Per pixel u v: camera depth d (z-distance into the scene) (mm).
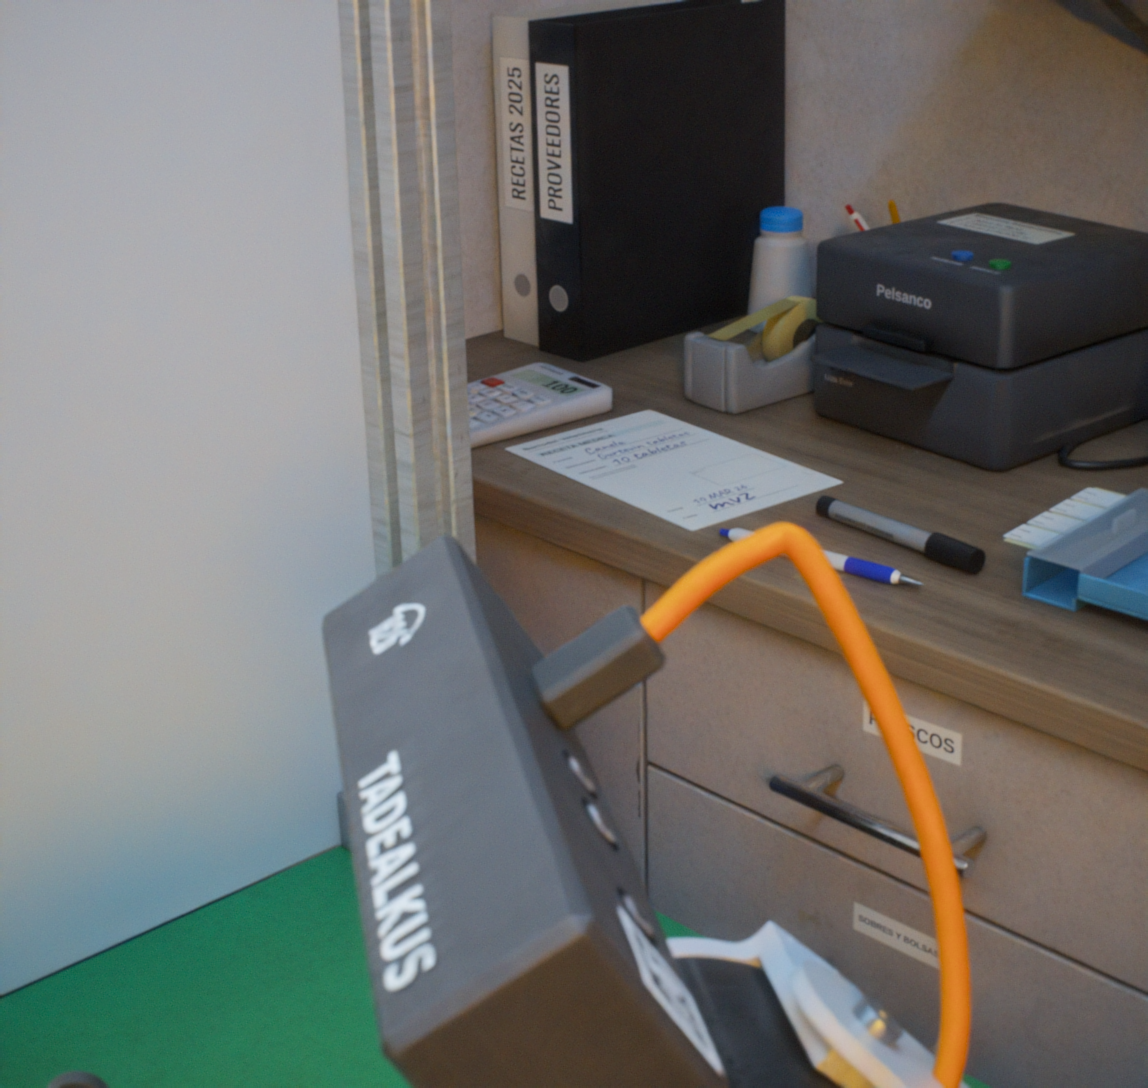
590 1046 190
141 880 967
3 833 901
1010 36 1550
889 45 1646
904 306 1358
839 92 1704
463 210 1656
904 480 1329
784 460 1372
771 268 1657
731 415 1472
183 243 883
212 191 886
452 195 936
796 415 1468
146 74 844
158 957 956
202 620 951
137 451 897
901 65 1643
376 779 239
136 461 898
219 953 959
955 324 1325
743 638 1216
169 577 930
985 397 1321
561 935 186
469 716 238
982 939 1133
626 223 1605
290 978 938
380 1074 864
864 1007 269
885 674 266
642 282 1637
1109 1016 1073
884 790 1160
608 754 1357
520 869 200
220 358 916
